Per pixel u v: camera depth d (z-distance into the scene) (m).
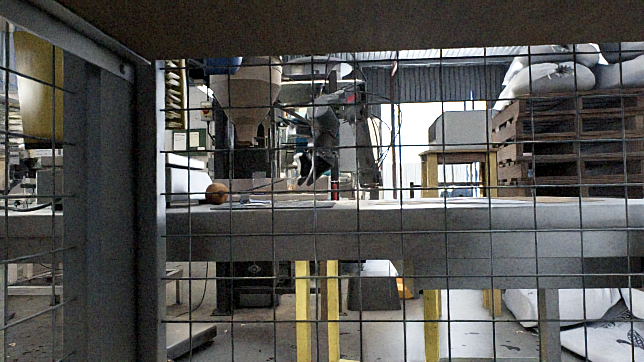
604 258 0.704
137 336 0.543
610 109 2.707
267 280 2.968
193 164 0.947
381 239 0.660
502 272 0.712
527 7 0.399
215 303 3.133
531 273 0.710
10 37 9.506
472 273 0.715
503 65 15.015
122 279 0.535
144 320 0.542
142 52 0.504
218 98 2.615
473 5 0.392
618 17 0.427
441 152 2.721
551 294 1.078
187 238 0.678
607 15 0.422
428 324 1.218
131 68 0.534
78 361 0.454
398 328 2.486
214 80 2.541
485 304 2.889
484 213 0.619
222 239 0.674
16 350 2.254
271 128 0.556
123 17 0.403
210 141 6.647
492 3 0.389
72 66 0.464
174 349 1.980
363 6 0.390
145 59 0.524
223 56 0.525
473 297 3.156
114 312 0.535
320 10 0.397
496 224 0.618
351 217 0.630
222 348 2.223
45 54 0.696
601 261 0.704
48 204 0.752
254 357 2.093
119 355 0.533
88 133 0.465
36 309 3.066
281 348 2.206
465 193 5.187
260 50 0.505
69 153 0.461
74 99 0.463
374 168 1.420
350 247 0.662
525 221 0.616
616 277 0.701
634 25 0.450
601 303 2.107
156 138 0.551
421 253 0.655
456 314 2.739
